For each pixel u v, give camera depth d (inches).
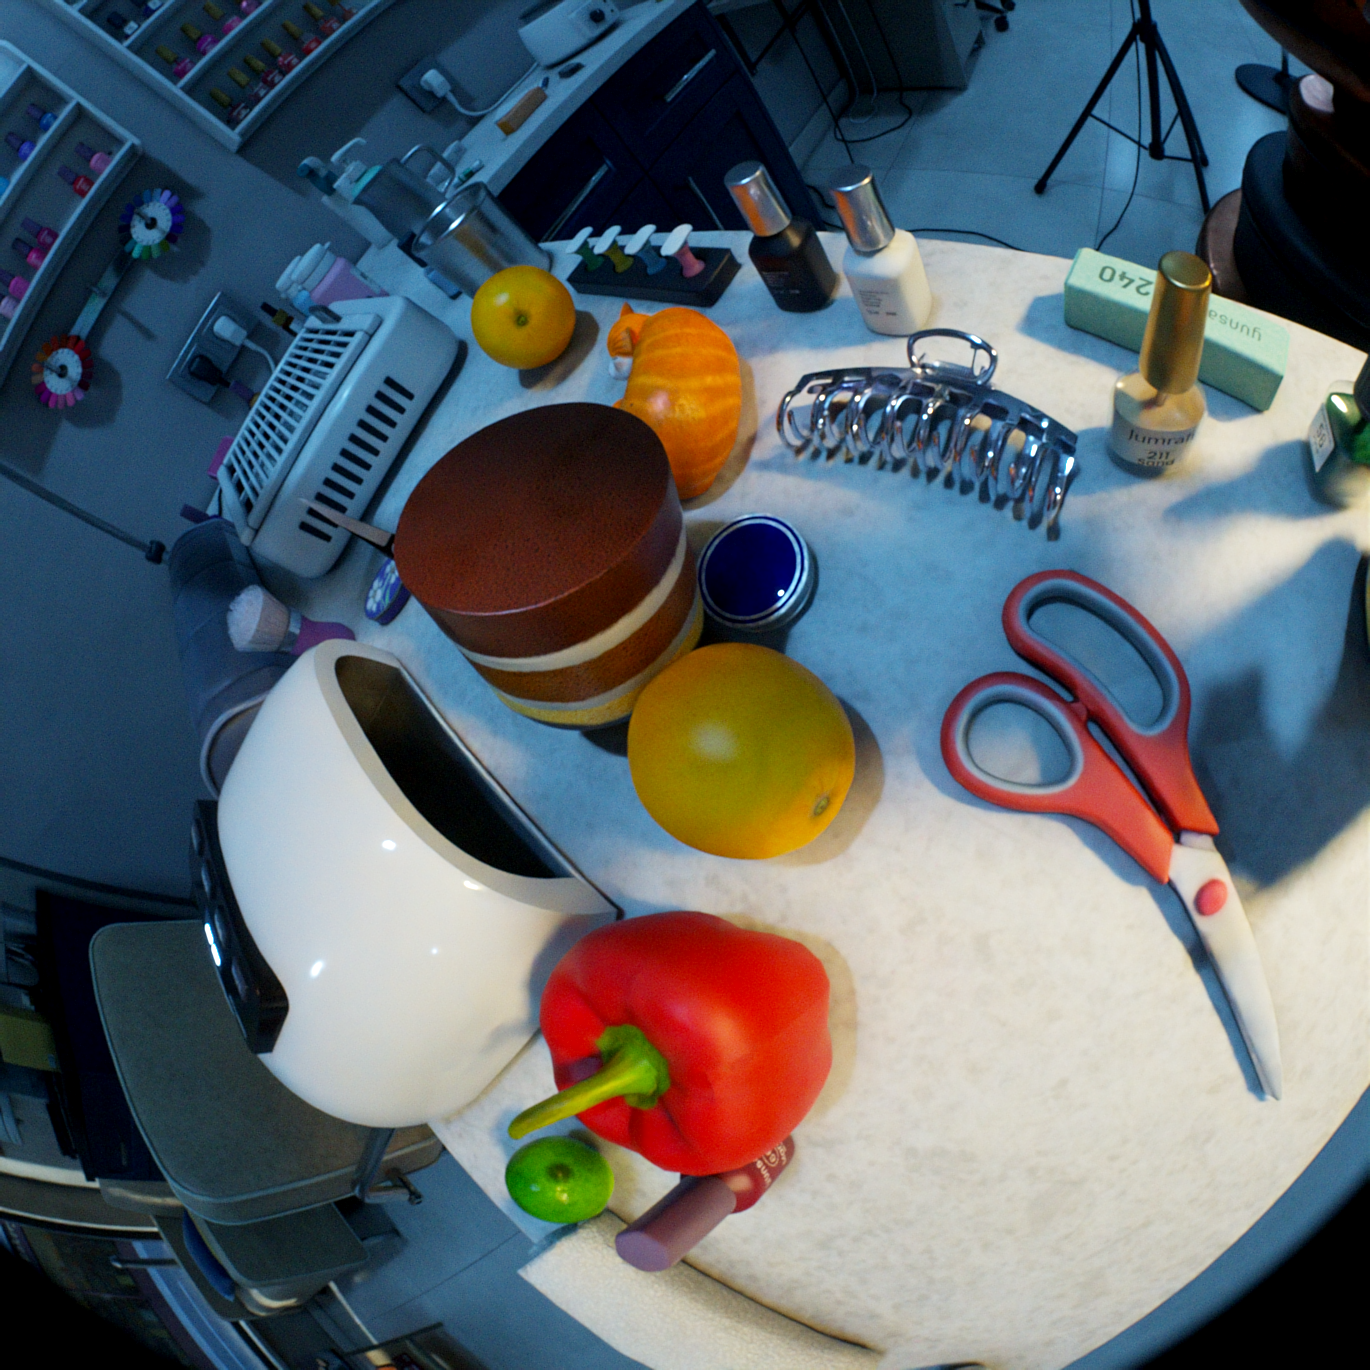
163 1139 8.18
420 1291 23.09
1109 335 6.85
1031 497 6.30
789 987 4.62
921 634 7.20
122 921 28.09
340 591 15.65
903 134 53.92
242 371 30.19
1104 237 36.21
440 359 16.02
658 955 4.84
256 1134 11.19
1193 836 4.12
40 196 15.83
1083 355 7.18
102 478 25.14
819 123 59.66
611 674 6.60
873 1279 2.96
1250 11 4.79
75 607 25.28
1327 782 3.28
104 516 25.81
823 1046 4.63
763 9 47.26
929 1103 4.41
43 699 24.00
